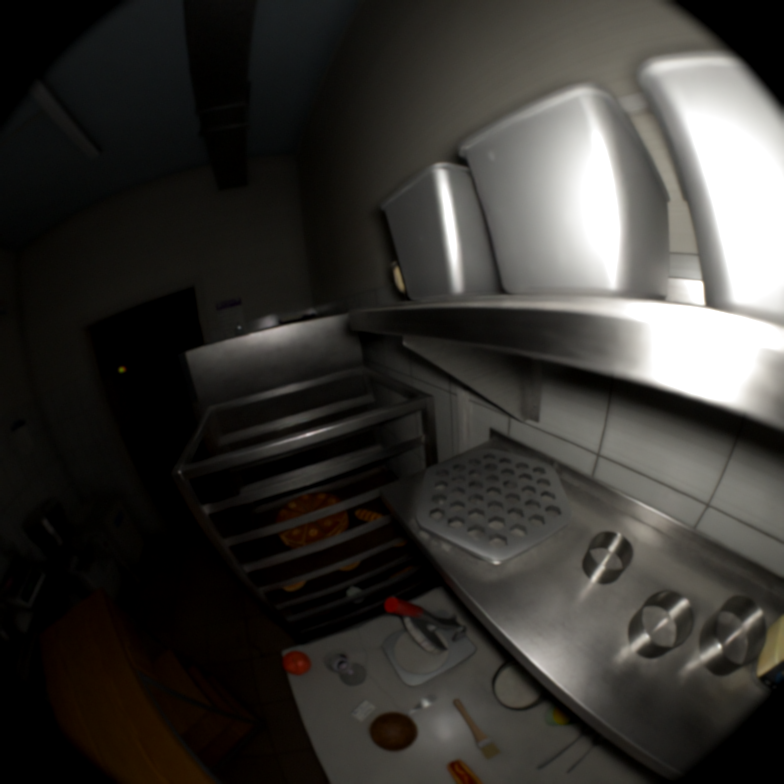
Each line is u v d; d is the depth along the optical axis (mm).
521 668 407
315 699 393
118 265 1203
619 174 69
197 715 333
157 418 3469
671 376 61
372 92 520
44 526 545
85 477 1322
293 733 540
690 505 192
